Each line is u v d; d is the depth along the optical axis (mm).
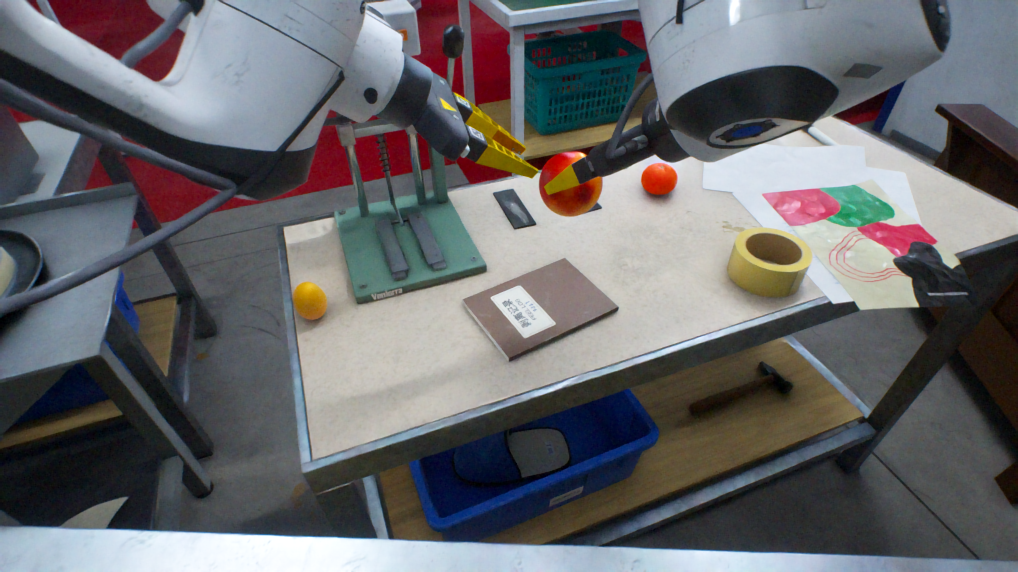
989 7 2191
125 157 2724
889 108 2670
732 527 1287
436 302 777
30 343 610
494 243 878
